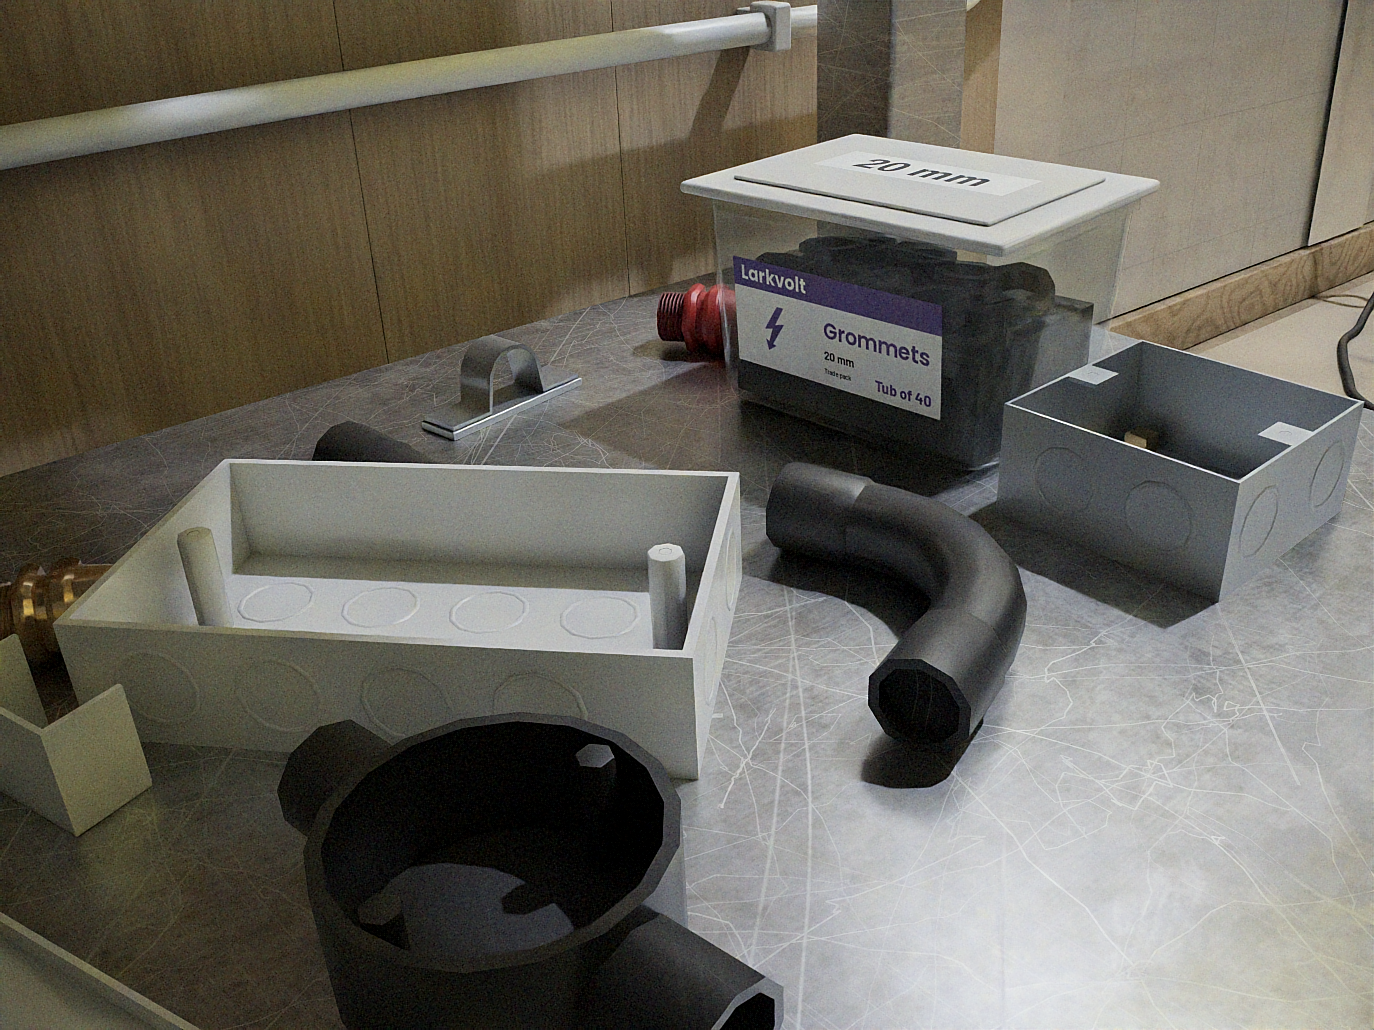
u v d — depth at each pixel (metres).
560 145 0.604
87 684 0.289
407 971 0.194
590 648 0.265
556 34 0.582
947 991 0.222
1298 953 0.225
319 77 0.500
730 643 0.322
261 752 0.290
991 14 0.749
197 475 0.422
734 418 0.446
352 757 0.246
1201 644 0.313
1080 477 0.349
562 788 0.253
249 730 0.288
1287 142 1.035
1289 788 0.264
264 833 0.265
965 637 0.278
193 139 0.501
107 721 0.266
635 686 0.266
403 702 0.277
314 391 0.484
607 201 0.632
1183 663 0.306
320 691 0.279
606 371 0.490
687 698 0.266
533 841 0.256
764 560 0.358
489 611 0.335
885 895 0.243
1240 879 0.242
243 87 0.485
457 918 0.238
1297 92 1.018
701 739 0.278
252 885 0.252
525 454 0.426
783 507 0.348
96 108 0.475
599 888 0.244
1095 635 0.318
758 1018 0.206
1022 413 0.357
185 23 0.483
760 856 0.254
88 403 0.512
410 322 0.589
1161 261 0.980
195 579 0.318
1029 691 0.299
